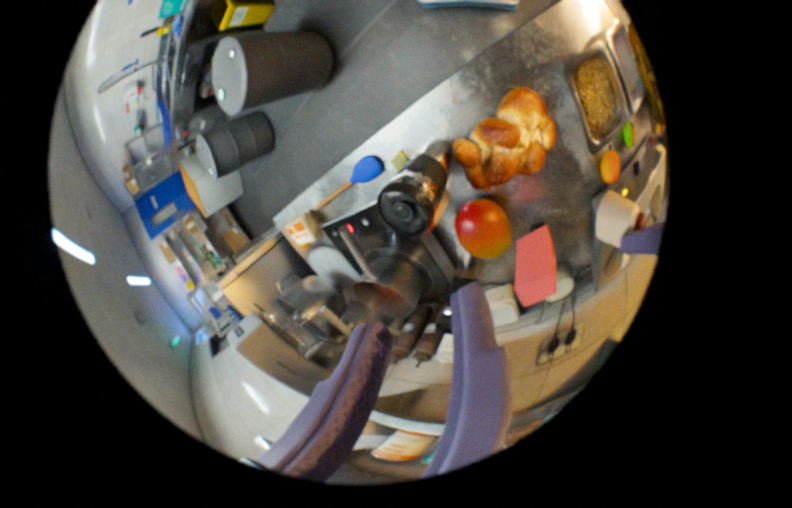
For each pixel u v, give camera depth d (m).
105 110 0.760
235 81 0.961
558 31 0.176
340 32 1.312
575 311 0.213
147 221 2.527
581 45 0.147
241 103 0.998
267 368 0.377
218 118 2.368
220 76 1.028
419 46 1.115
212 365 0.968
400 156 0.465
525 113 0.263
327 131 1.754
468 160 0.342
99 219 0.812
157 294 1.937
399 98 1.334
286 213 0.849
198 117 1.984
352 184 0.590
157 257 2.493
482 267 0.420
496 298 0.428
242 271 0.831
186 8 0.747
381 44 1.224
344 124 1.640
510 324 0.417
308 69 1.251
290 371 0.409
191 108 1.723
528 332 0.326
